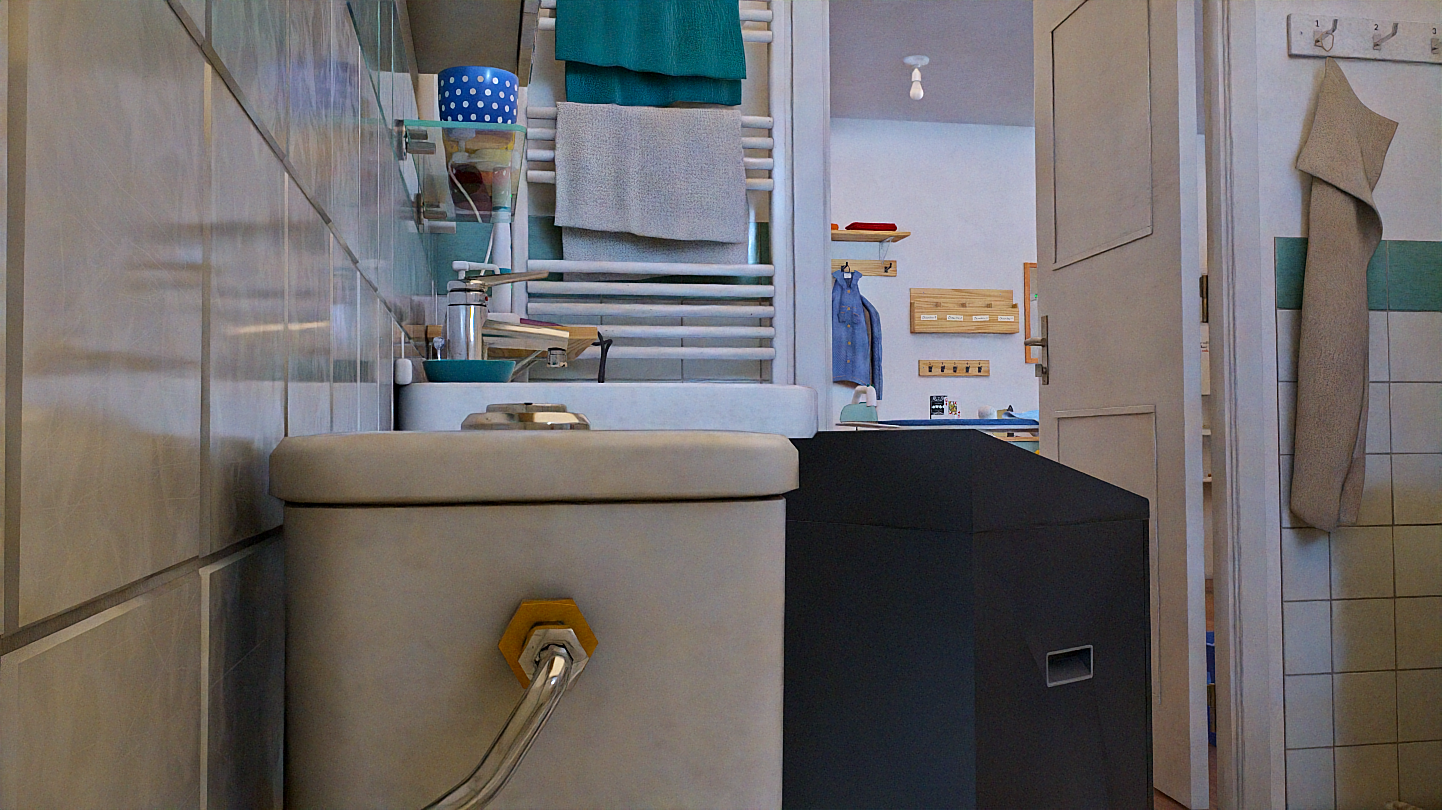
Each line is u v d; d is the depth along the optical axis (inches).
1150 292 108.14
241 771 16.18
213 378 14.44
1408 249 102.10
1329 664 99.51
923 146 260.62
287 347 20.07
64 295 9.32
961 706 61.35
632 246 87.77
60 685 9.25
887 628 65.32
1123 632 68.87
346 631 15.46
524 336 54.55
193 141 13.58
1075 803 65.62
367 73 33.99
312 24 23.02
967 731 61.04
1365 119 101.79
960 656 61.45
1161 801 104.77
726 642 16.37
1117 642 68.48
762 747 16.63
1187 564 101.71
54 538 9.12
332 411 25.84
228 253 15.35
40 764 8.82
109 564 10.50
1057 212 129.69
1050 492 65.00
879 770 65.63
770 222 88.98
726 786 16.34
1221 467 99.53
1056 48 129.81
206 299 14.25
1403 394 101.56
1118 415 114.82
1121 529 69.03
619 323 89.29
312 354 22.96
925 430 63.46
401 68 48.30
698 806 16.25
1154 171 107.29
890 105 247.90
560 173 85.14
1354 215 97.91
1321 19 100.81
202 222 14.05
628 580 16.11
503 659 15.79
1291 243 100.02
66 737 9.38
